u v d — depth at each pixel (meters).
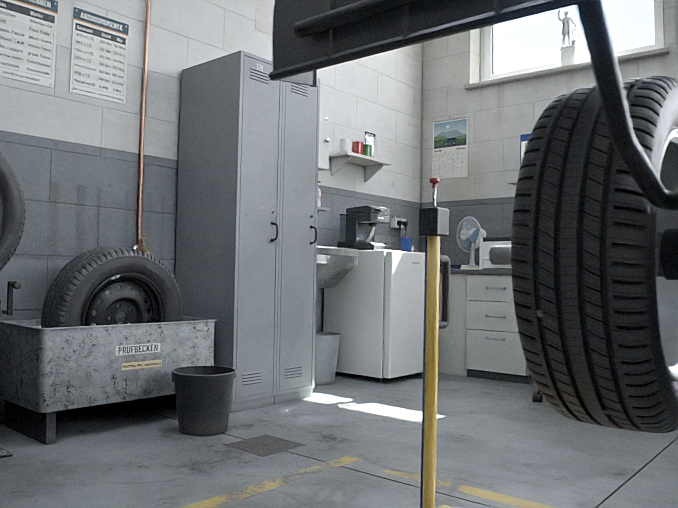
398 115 5.060
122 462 2.236
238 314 3.111
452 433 2.765
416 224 5.251
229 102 3.168
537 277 0.949
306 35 0.826
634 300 0.863
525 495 1.978
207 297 3.228
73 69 2.985
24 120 2.812
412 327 4.153
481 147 4.948
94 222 3.078
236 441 2.566
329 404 3.342
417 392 3.729
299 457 2.363
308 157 3.498
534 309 0.955
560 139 0.974
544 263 0.933
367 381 4.084
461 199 5.049
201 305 3.258
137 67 3.258
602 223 0.887
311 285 3.514
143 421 2.860
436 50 5.244
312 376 3.518
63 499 1.849
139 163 3.271
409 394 3.662
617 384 0.938
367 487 2.041
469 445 2.570
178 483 2.033
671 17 4.060
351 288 4.181
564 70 4.484
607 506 1.879
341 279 4.239
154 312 2.955
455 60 5.123
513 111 4.780
